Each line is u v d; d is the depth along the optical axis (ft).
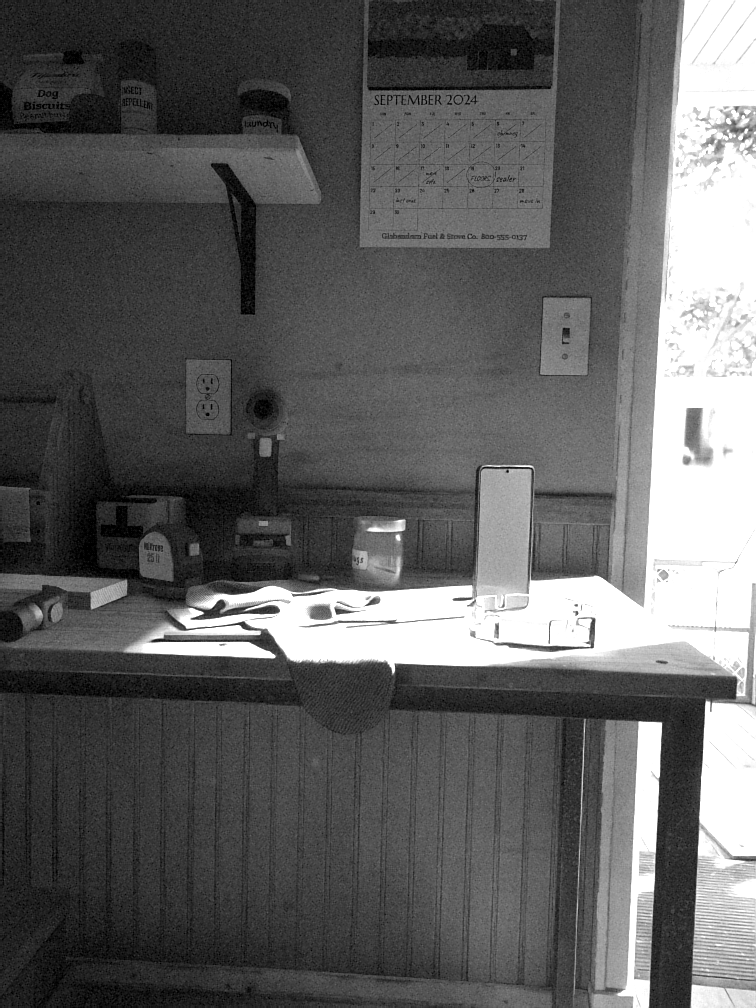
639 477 3.708
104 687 2.212
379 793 3.964
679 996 2.167
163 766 4.027
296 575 3.442
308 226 3.771
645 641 2.377
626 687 2.040
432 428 3.810
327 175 3.747
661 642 2.370
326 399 3.831
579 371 3.727
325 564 3.889
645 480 3.707
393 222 3.710
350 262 3.772
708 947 5.267
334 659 2.075
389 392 3.809
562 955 3.719
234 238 3.798
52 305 3.880
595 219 3.685
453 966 4.011
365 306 3.784
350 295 3.784
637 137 3.570
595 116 3.649
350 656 2.085
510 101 3.638
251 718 3.976
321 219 3.765
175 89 3.760
